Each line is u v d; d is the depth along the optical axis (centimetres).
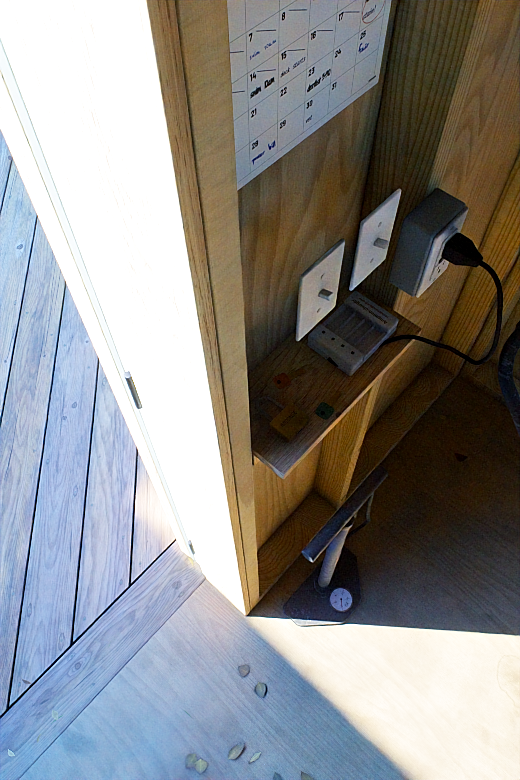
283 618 169.0
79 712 158.0
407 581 173.8
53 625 168.4
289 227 75.3
